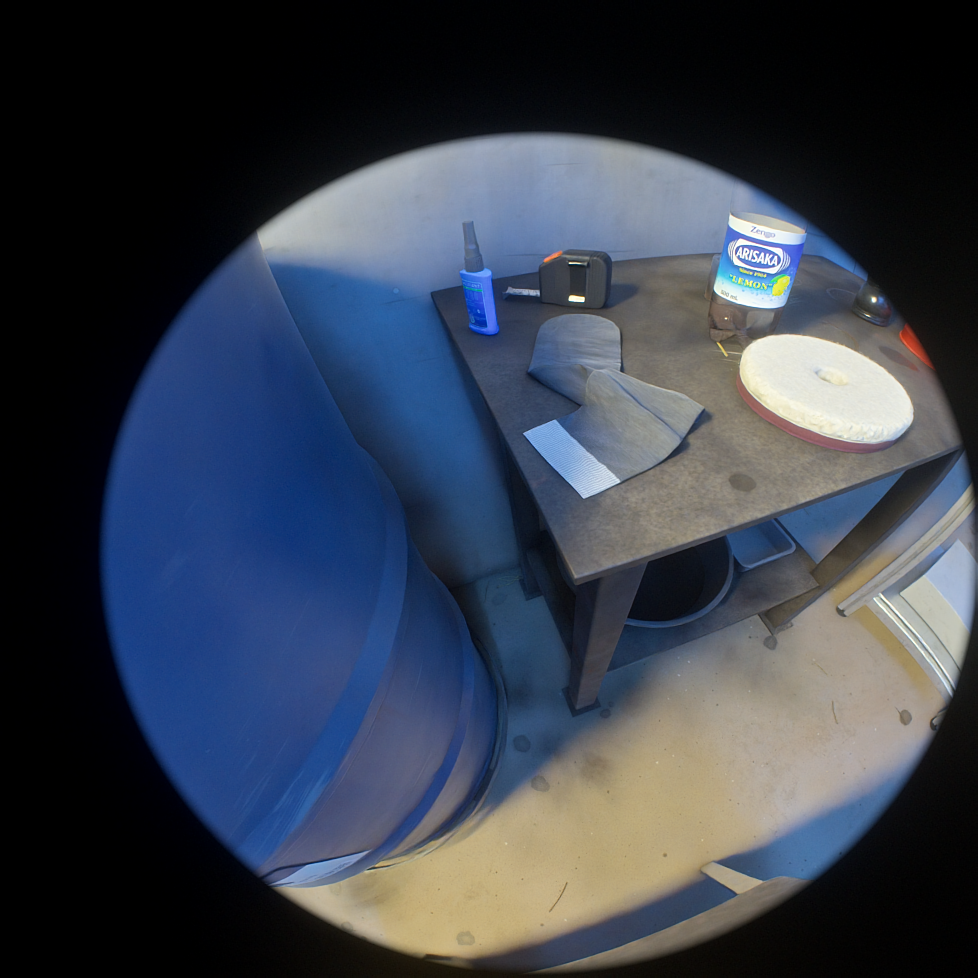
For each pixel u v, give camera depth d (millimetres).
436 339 542
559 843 754
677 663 968
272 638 178
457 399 636
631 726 887
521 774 839
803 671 931
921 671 893
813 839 706
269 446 171
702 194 466
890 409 258
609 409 281
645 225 492
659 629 765
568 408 307
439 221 417
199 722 143
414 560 403
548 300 426
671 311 410
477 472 786
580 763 847
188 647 134
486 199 412
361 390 565
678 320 396
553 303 429
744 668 948
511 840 762
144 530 111
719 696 913
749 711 887
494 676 974
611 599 395
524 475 266
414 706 360
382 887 707
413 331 521
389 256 432
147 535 112
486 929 658
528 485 261
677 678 946
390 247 423
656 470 262
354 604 250
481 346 377
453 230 431
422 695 378
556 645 1013
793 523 1205
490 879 718
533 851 747
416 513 822
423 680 378
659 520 237
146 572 113
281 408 182
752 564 783
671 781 812
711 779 807
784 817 744
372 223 393
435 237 432
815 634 985
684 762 833
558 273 394
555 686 952
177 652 129
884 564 1095
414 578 380
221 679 151
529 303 436
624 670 966
